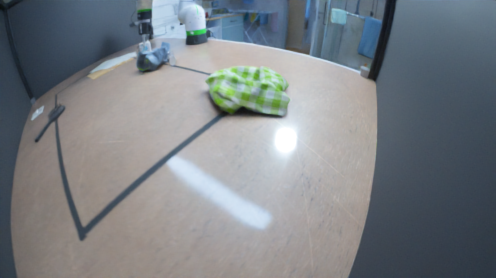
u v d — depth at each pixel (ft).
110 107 1.579
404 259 0.287
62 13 2.015
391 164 0.719
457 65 0.267
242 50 2.824
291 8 11.574
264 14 9.078
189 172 0.994
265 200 0.868
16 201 0.573
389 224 0.482
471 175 0.166
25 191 0.680
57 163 0.965
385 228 0.497
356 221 0.744
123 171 0.974
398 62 1.045
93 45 3.247
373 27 3.750
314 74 2.080
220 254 0.664
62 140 1.185
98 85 2.127
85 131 1.283
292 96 1.636
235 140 1.193
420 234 0.279
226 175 0.984
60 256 0.472
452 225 0.175
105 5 2.946
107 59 3.454
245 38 12.152
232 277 0.590
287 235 0.728
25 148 1.062
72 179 0.876
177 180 0.950
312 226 0.752
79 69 3.173
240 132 1.253
